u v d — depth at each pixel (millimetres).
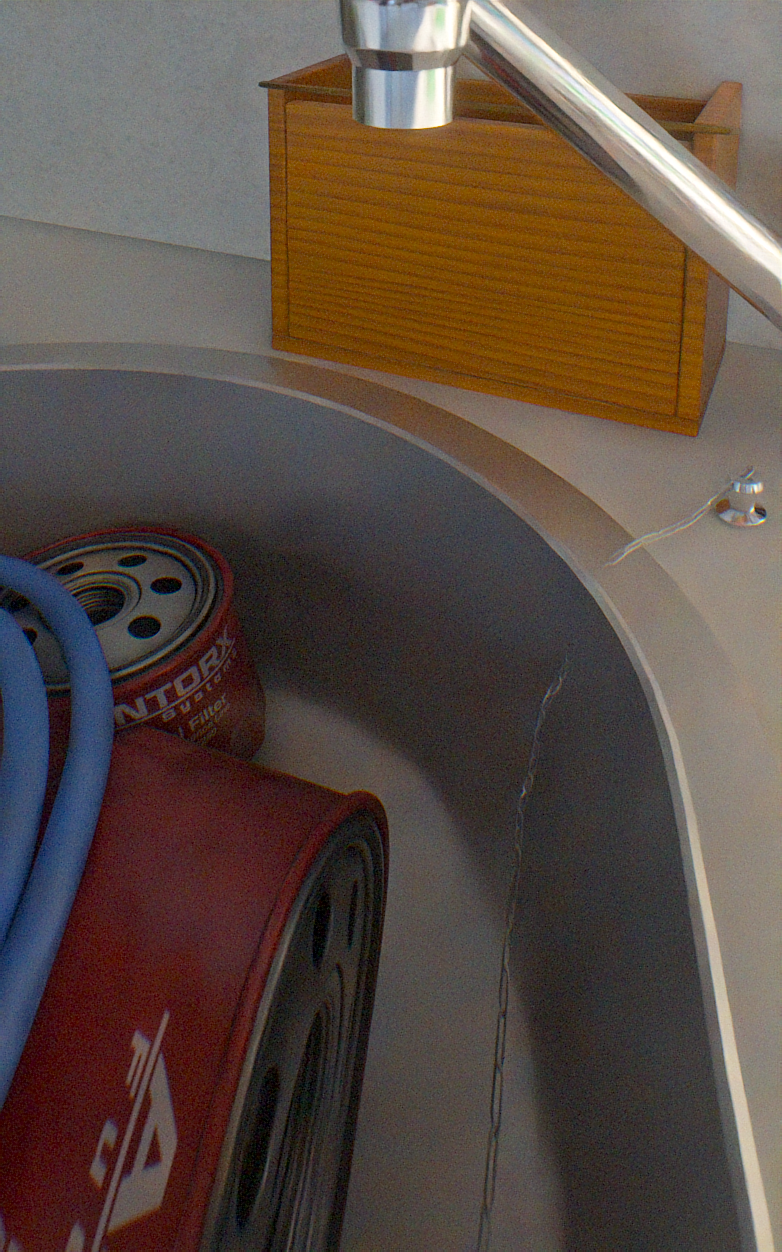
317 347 422
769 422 376
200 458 411
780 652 257
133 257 530
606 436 367
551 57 252
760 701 240
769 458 352
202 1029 231
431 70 238
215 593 359
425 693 363
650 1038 231
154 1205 223
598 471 346
